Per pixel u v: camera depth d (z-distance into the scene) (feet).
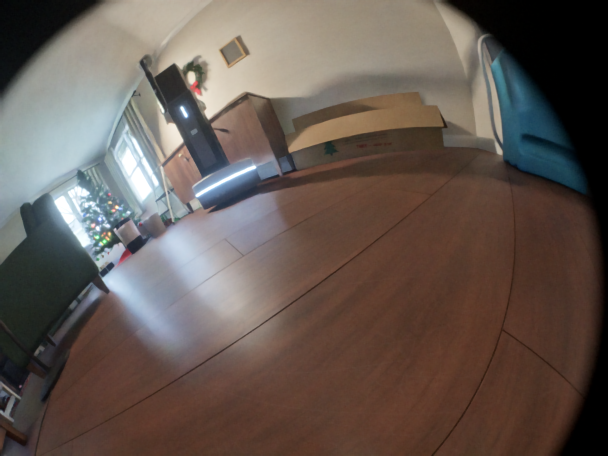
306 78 2.939
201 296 0.956
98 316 1.852
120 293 2.081
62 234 1.780
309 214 1.274
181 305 0.975
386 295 0.504
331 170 2.674
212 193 3.497
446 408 0.215
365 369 0.375
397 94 2.311
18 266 1.064
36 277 1.399
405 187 1.095
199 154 3.172
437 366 0.289
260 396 0.426
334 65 2.373
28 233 1.311
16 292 1.041
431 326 0.363
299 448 0.294
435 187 0.933
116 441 0.391
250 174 3.579
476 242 0.449
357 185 1.486
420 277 0.488
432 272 0.477
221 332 0.675
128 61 2.010
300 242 0.980
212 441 0.358
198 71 3.160
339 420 0.312
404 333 0.392
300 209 1.446
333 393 0.365
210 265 1.249
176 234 3.694
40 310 1.464
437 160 1.555
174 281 1.333
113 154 6.987
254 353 0.544
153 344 0.792
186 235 2.843
